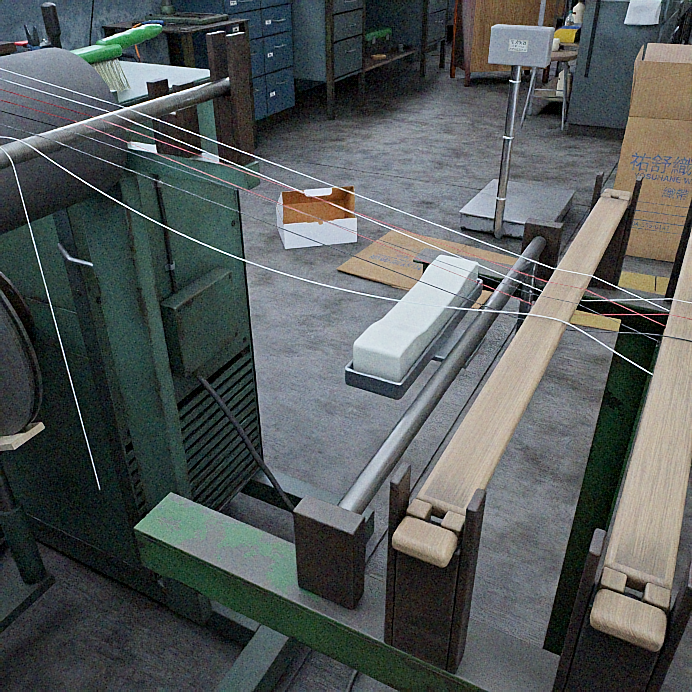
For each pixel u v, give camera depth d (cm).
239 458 148.8
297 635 32.9
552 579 145.0
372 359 39.5
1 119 61.7
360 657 31.1
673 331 36.4
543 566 147.9
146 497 111.5
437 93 545.0
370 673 31.4
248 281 265.9
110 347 105.2
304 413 194.6
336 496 151.2
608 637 23.2
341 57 466.1
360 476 32.8
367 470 33.1
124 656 131.0
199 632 135.2
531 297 57.9
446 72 618.0
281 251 289.6
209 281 118.9
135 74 111.7
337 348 223.8
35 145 49.5
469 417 30.4
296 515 29.7
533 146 416.9
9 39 323.1
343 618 30.8
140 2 387.1
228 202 122.7
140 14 389.2
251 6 410.4
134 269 86.1
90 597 142.5
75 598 142.3
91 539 135.3
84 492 127.3
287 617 32.5
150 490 109.8
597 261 44.1
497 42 252.8
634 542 24.2
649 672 23.1
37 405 103.4
